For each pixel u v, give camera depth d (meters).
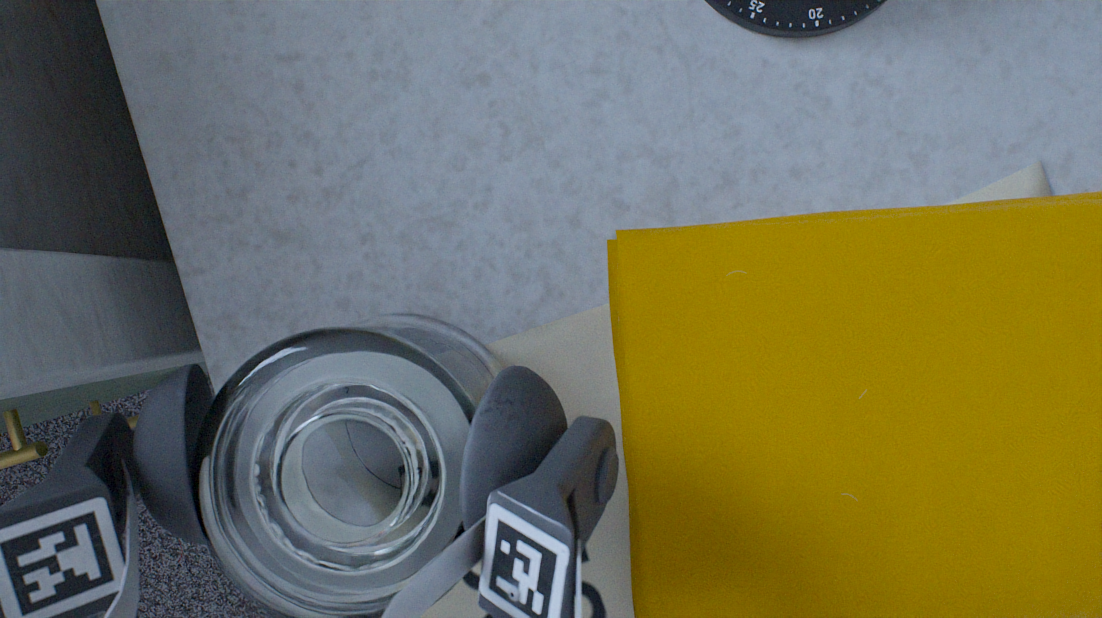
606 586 0.230
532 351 0.229
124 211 0.346
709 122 0.226
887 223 0.195
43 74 0.316
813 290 0.196
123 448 0.151
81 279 0.234
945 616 0.196
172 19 0.232
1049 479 0.195
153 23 0.232
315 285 0.232
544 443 0.147
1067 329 0.195
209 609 1.003
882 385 0.196
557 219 0.228
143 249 0.352
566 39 0.227
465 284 0.230
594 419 0.149
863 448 0.197
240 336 0.234
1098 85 0.220
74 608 0.126
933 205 0.223
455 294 0.231
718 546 0.199
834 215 0.202
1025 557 0.195
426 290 0.231
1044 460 0.195
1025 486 0.195
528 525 0.119
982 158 0.222
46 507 0.123
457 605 0.232
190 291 0.234
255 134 0.232
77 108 0.333
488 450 0.139
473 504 0.140
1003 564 0.195
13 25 0.306
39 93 0.310
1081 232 0.195
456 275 0.230
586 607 0.231
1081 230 0.195
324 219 0.232
